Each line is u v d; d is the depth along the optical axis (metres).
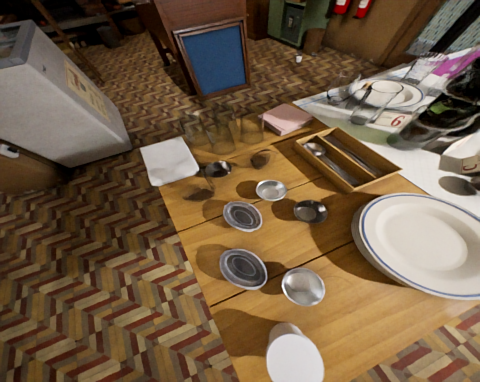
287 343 0.231
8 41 0.966
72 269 1.036
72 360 0.810
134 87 2.217
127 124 1.793
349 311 0.288
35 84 0.884
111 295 0.946
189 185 0.452
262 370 0.258
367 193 0.404
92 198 1.310
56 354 0.826
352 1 1.954
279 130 0.513
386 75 0.671
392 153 0.461
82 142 1.277
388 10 1.751
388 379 0.710
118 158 1.527
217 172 0.468
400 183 0.412
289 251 0.346
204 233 0.378
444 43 0.890
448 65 0.677
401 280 0.274
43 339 0.861
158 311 0.892
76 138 1.231
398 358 0.740
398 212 0.341
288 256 0.341
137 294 0.940
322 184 0.425
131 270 1.010
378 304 0.291
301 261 0.335
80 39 3.209
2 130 1.012
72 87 1.119
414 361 0.732
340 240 0.351
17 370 0.804
